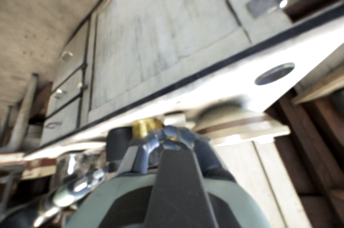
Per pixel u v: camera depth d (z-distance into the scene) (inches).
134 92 11.16
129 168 2.85
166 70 9.68
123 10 16.80
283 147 24.60
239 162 14.94
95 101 15.19
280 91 8.82
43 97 43.44
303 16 27.66
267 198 12.96
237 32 7.33
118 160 9.38
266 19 6.64
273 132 6.63
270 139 13.64
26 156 19.07
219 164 2.73
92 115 14.26
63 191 10.46
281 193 12.32
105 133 11.91
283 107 23.27
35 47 31.32
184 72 8.72
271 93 8.90
